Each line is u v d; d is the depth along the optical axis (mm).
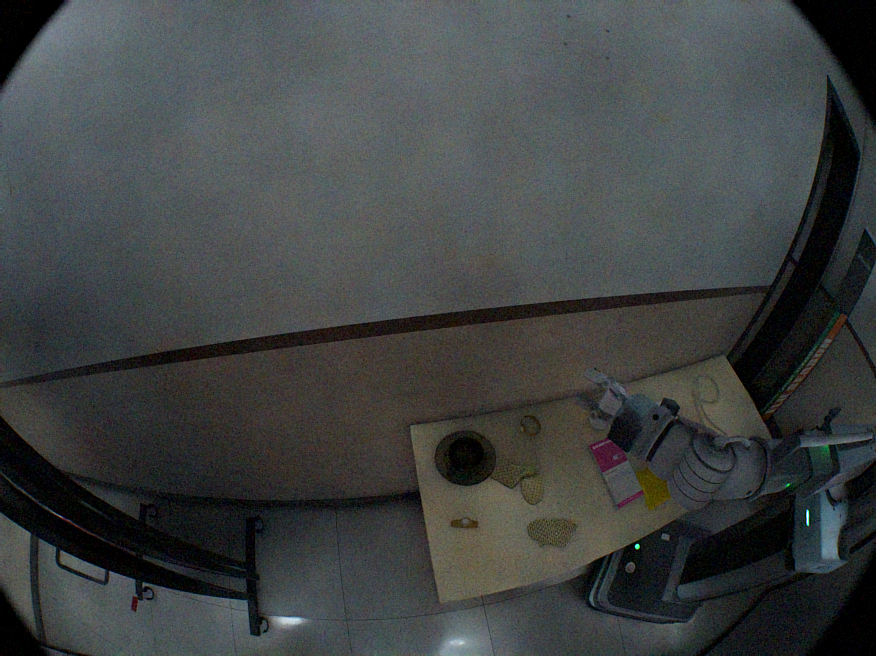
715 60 246
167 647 650
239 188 388
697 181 459
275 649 847
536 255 565
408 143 395
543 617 994
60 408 637
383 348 678
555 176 454
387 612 1053
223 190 382
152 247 405
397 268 544
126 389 634
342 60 291
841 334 717
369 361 700
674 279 662
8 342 357
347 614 1033
